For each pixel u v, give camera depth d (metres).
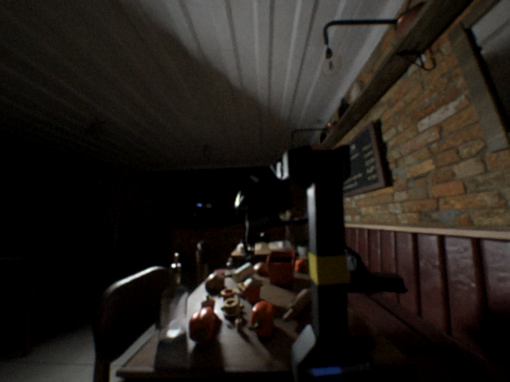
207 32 1.196
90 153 3.106
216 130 2.540
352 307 0.533
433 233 0.722
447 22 0.703
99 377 0.473
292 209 3.785
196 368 0.328
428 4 0.647
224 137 2.766
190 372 0.320
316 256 0.185
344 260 0.185
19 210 3.818
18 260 1.425
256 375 0.317
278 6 1.060
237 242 3.626
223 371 0.320
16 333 1.374
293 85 1.705
